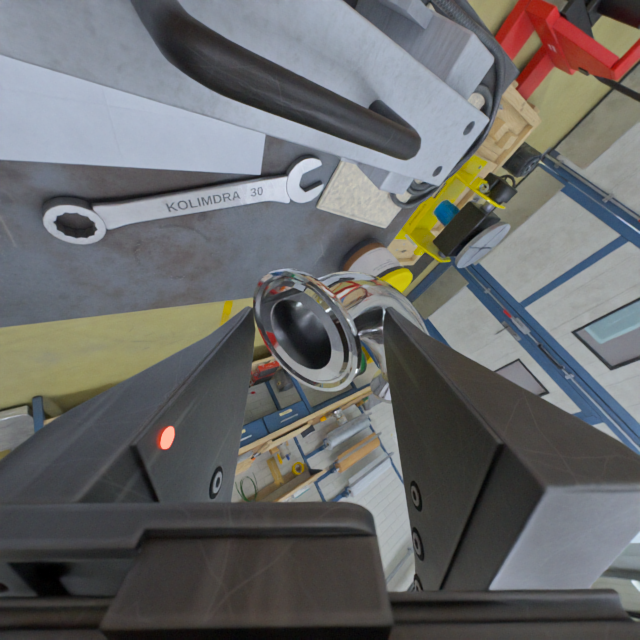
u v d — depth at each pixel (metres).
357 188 0.440
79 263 0.324
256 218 0.396
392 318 0.097
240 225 0.393
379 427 3.420
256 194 0.353
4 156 0.220
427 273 3.301
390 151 0.131
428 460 0.070
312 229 0.475
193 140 0.276
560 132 2.098
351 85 0.144
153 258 0.367
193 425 0.061
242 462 2.224
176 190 0.309
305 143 0.158
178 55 0.075
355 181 0.426
